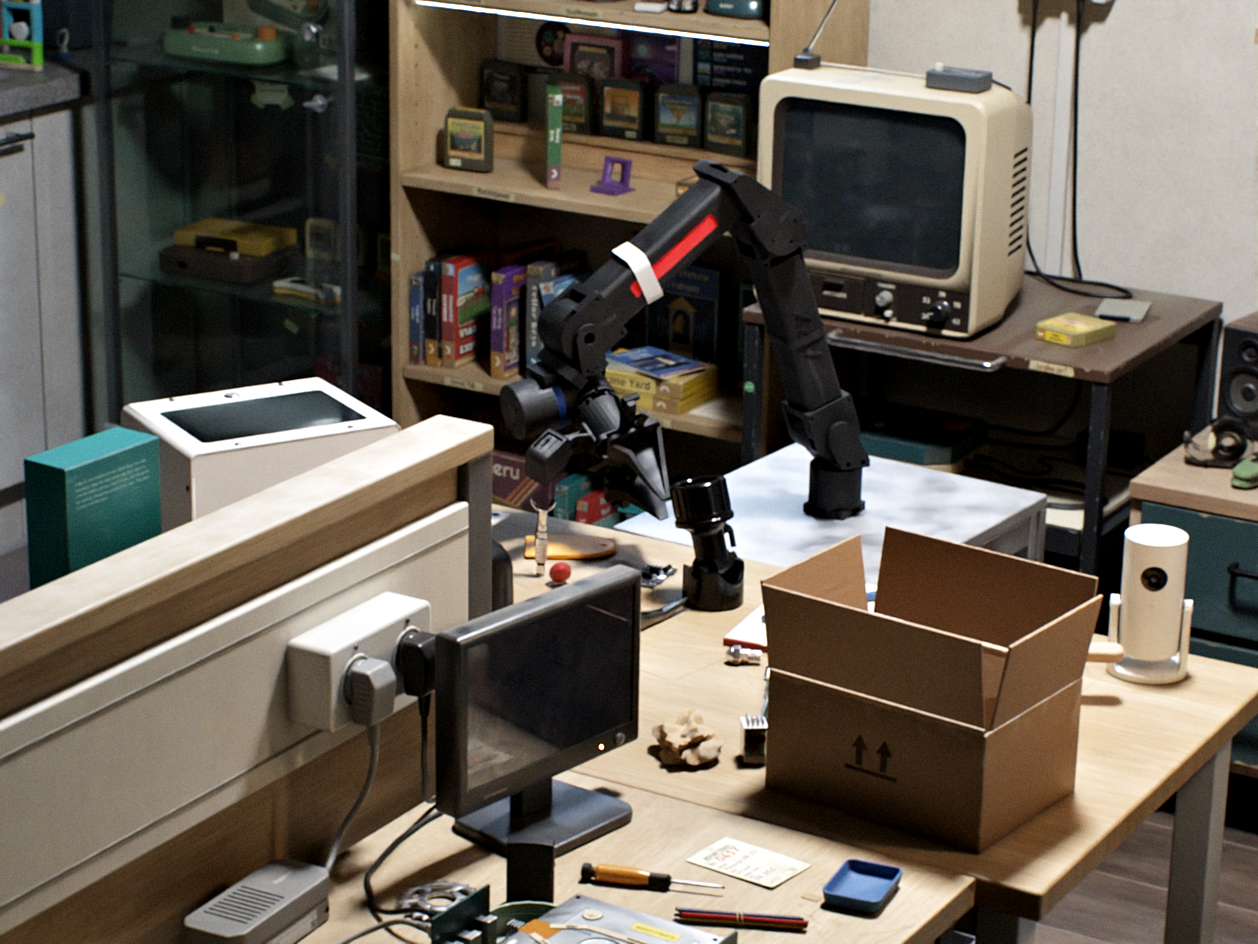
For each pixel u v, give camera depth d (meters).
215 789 2.333
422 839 2.515
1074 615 2.547
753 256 3.286
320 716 2.383
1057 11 4.554
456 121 4.883
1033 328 4.351
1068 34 4.541
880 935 2.363
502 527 3.299
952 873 2.472
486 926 2.299
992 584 2.667
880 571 2.735
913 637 2.495
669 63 4.891
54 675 2.158
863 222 4.312
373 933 2.350
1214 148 4.484
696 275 4.870
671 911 2.396
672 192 4.790
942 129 4.213
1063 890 2.507
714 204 3.216
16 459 5.218
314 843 2.490
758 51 4.800
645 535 3.352
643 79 4.925
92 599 2.174
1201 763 2.774
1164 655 2.896
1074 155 4.547
